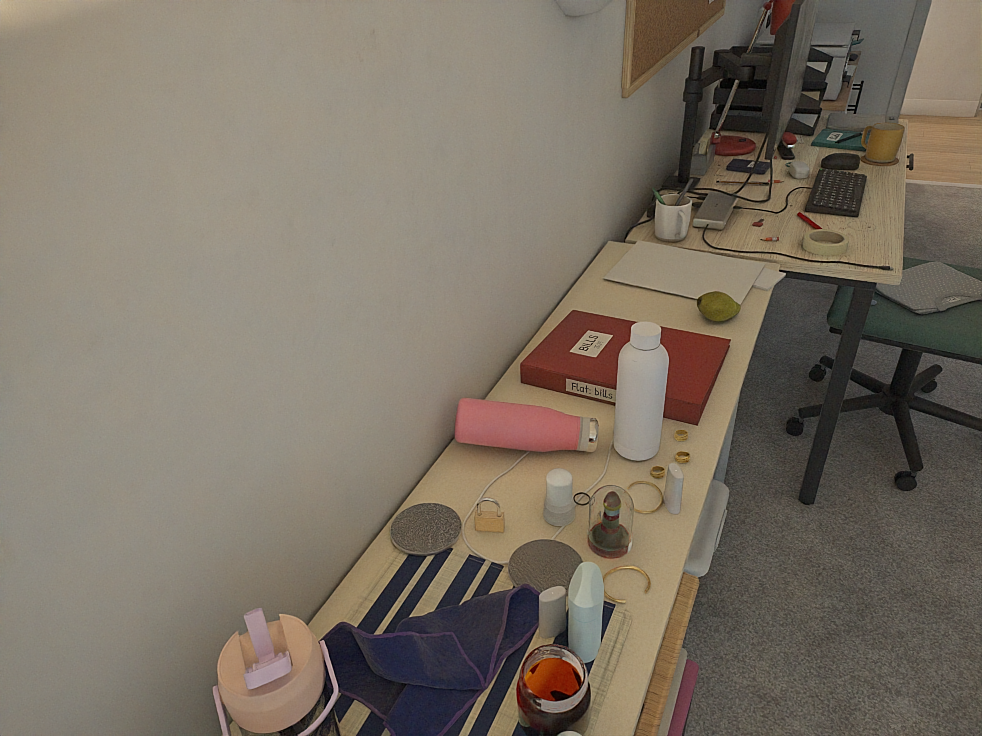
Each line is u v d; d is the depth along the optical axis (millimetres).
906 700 1527
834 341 2666
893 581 1774
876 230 1734
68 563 570
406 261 936
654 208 1853
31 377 511
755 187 2010
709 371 1231
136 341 582
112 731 649
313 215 748
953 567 1801
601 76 1493
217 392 675
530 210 1290
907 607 1712
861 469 2101
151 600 656
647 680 800
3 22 451
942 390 2391
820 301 2914
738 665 1606
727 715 1514
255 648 614
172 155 578
